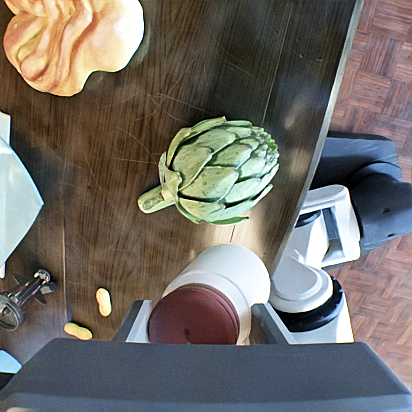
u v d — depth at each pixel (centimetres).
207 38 27.1
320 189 81.2
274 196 31.7
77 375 6.6
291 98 27.8
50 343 7.7
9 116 33.3
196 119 30.1
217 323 11.7
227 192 23.0
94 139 32.8
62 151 34.1
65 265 40.5
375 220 71.7
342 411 6.0
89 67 27.3
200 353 7.7
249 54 27.0
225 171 22.3
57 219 37.8
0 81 32.2
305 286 47.7
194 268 15.4
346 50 25.5
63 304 43.6
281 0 24.9
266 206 32.2
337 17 24.6
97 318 43.3
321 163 87.1
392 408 6.0
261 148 22.7
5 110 33.4
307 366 7.3
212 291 12.9
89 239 38.0
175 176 23.4
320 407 6.0
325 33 25.2
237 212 24.8
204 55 27.7
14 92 32.4
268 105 28.4
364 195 74.5
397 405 6.0
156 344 8.0
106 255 38.5
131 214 35.5
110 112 31.4
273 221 32.7
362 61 89.4
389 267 113.3
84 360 7.1
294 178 30.6
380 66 88.9
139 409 5.9
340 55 25.7
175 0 26.3
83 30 24.7
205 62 28.0
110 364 7.1
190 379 6.7
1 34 30.1
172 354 7.6
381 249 111.2
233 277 15.0
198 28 26.9
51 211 37.5
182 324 12.0
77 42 25.2
